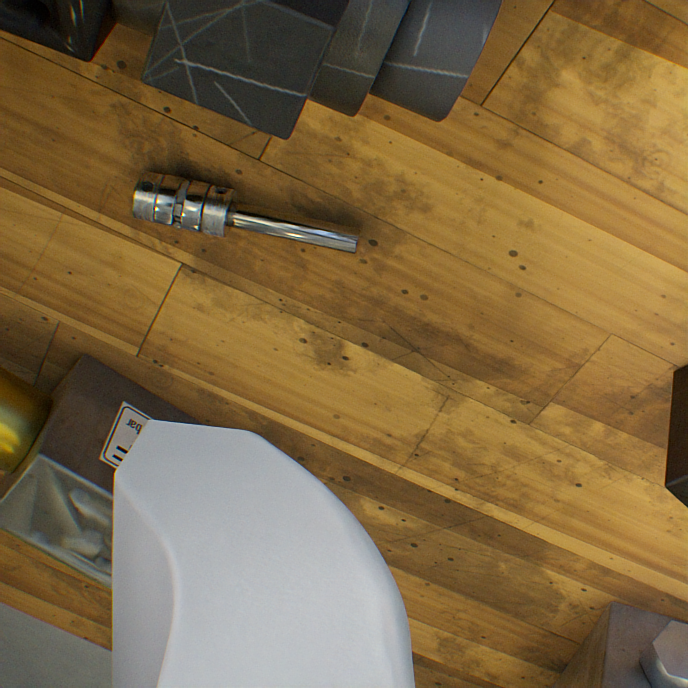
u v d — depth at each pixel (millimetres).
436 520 417
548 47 290
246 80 235
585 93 298
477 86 300
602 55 290
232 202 328
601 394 367
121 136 322
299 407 387
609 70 292
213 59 232
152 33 248
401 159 318
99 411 375
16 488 368
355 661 92
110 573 393
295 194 330
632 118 301
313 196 329
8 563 474
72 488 368
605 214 322
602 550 417
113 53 304
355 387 378
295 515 117
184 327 369
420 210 328
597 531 411
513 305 347
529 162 314
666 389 362
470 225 330
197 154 324
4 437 368
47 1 238
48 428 362
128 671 122
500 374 366
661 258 329
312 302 356
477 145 312
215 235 328
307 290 353
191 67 234
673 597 431
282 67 232
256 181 328
